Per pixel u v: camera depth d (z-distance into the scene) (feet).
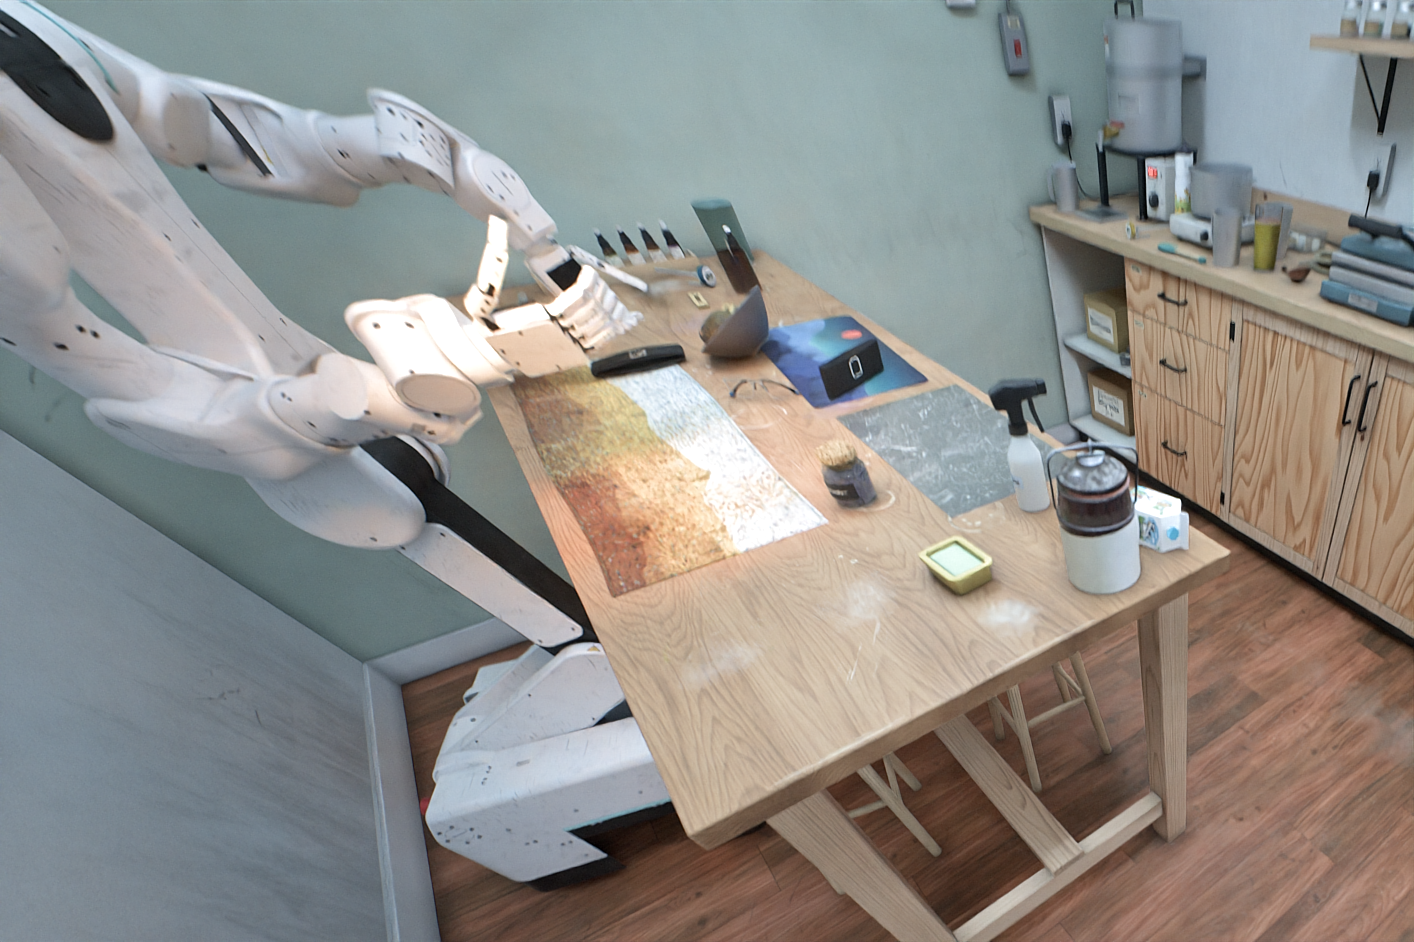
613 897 4.984
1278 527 7.369
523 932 4.788
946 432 3.814
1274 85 6.496
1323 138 6.417
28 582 3.746
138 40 3.794
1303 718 6.378
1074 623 2.727
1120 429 9.387
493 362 2.563
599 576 2.853
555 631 4.036
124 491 4.682
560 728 4.406
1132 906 5.044
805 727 2.319
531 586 3.816
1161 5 6.928
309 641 5.623
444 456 3.528
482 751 4.271
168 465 4.739
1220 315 6.330
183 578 4.808
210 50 3.947
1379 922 5.009
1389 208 6.307
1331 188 6.623
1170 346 7.096
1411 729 6.320
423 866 5.053
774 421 3.858
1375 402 5.541
